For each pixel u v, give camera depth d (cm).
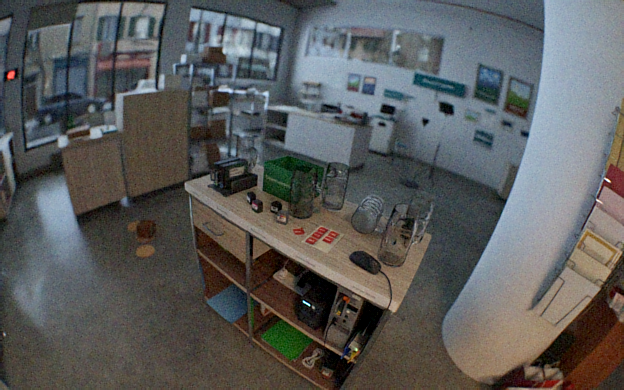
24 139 228.7
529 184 102.9
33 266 122.2
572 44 57.9
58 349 79.9
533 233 96.2
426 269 234.7
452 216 361.2
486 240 304.2
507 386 94.7
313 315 95.1
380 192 403.8
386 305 70.0
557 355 100.8
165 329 132.5
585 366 68.9
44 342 76.3
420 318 175.4
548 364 104.5
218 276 160.4
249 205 107.9
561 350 99.2
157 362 109.2
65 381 64.7
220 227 111.9
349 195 374.1
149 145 254.6
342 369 120.4
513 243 109.9
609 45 35.9
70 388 63.2
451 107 432.2
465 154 553.8
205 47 293.8
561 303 74.4
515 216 112.4
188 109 284.2
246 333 134.2
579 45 53.6
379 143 629.0
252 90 354.3
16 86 168.9
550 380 74.8
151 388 92.4
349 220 108.9
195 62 260.8
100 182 213.6
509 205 123.1
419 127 603.4
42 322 87.5
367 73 634.8
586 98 59.4
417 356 142.4
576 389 70.6
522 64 396.0
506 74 430.6
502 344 105.9
